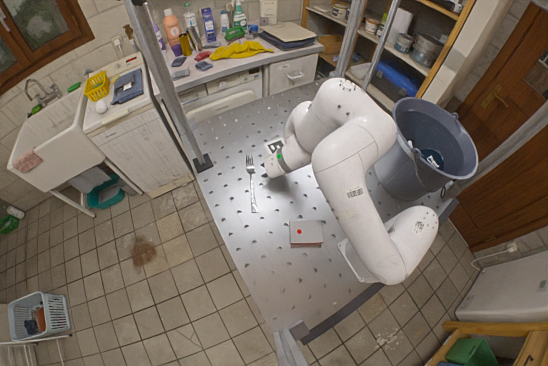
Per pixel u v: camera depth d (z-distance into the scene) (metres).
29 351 0.654
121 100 0.854
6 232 1.233
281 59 1.070
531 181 0.666
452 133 0.513
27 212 1.413
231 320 1.080
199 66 0.960
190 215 1.474
